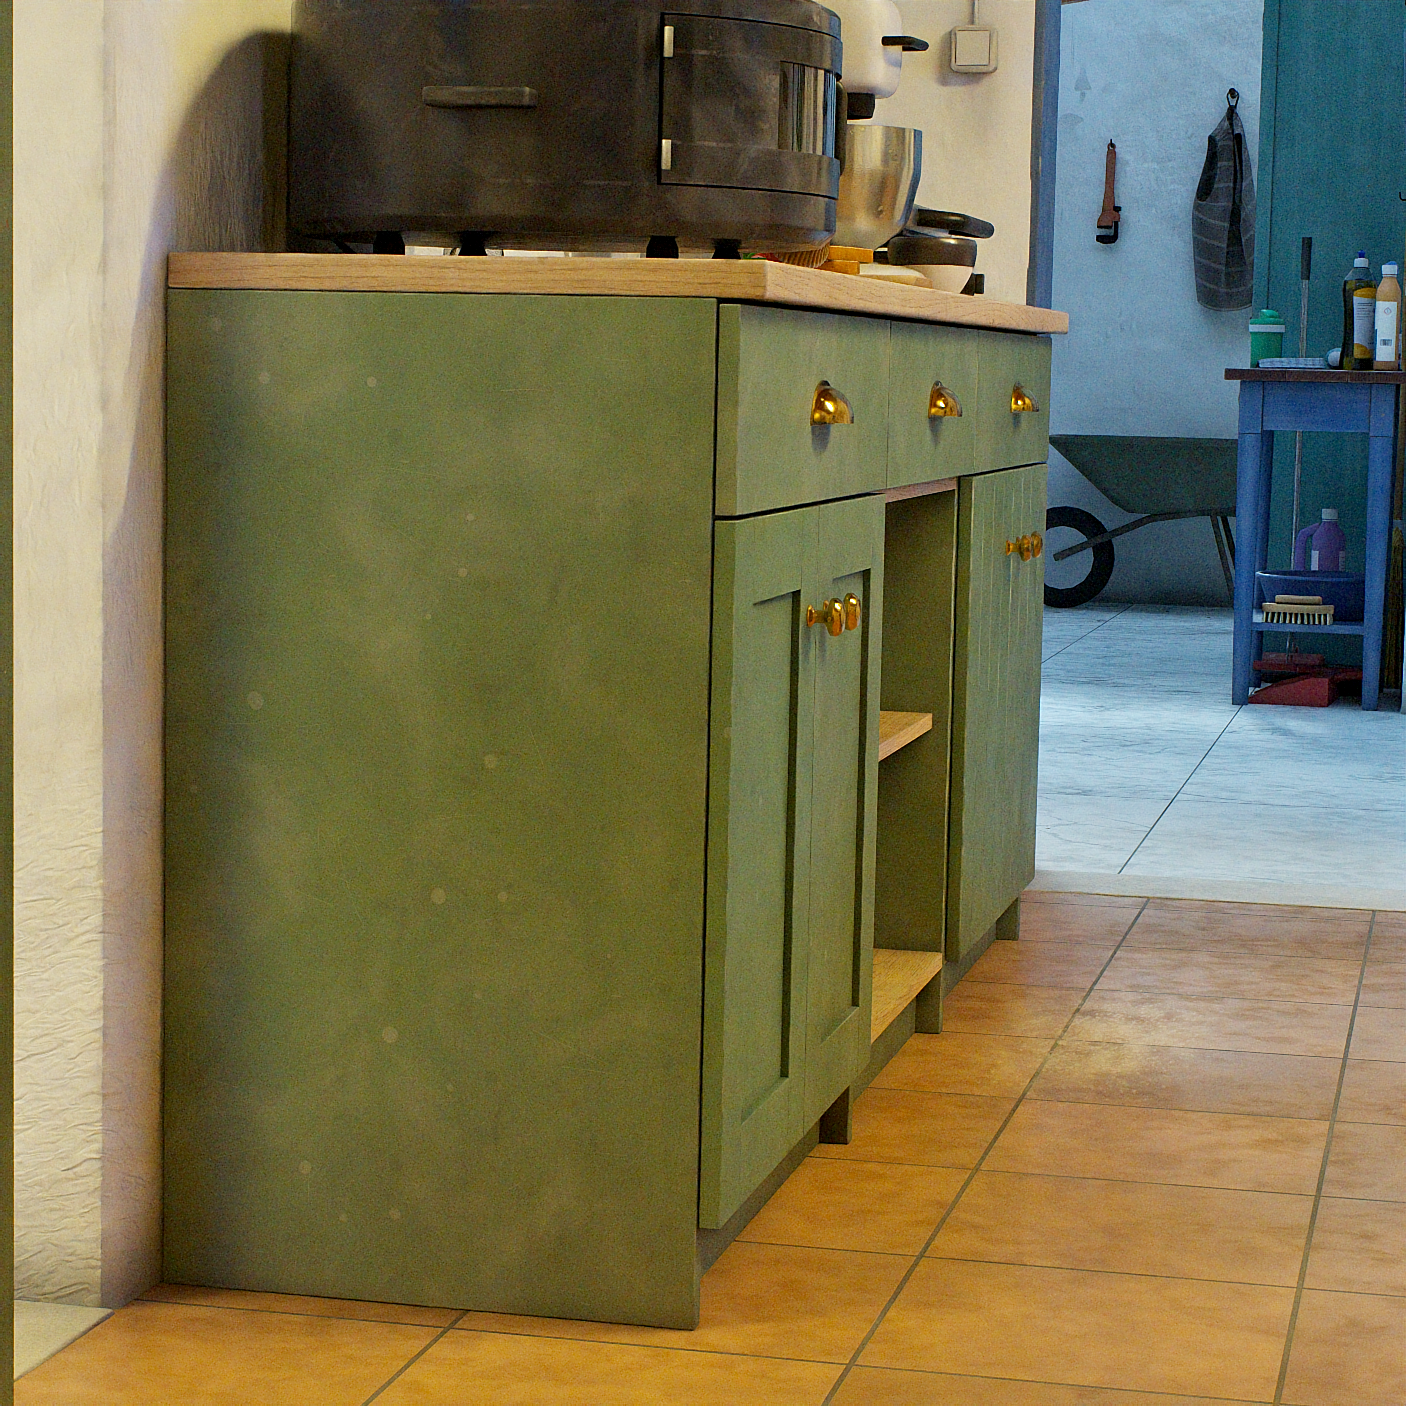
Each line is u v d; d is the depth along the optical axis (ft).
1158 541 36.816
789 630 9.338
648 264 8.456
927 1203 10.101
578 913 8.670
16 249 8.537
